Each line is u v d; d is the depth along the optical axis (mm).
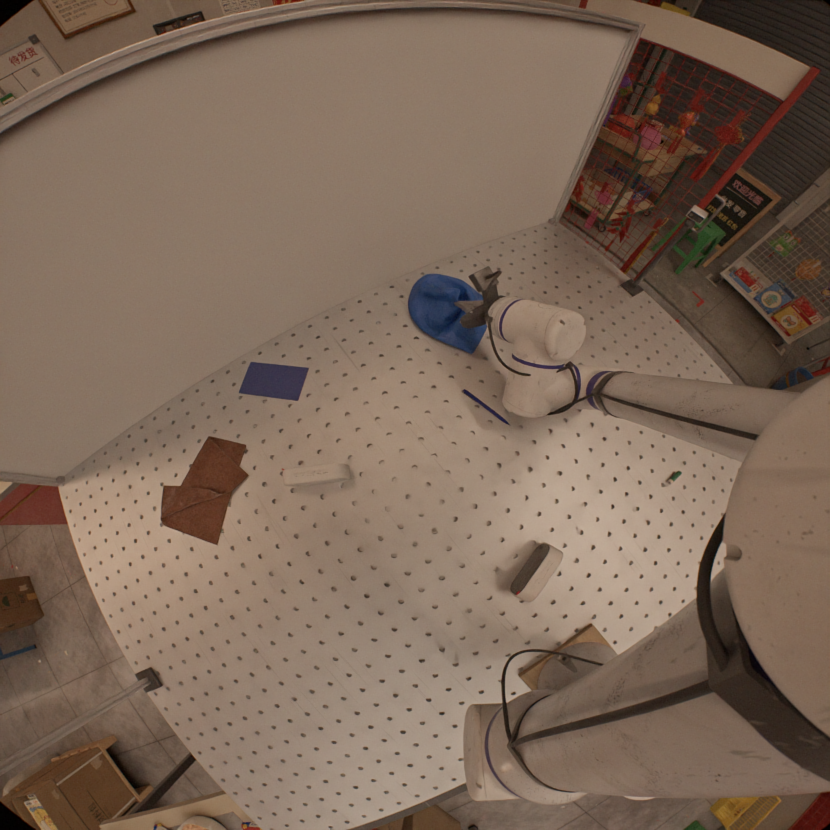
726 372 1778
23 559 1233
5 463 450
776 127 1948
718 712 69
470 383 735
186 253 427
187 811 405
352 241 630
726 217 1753
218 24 163
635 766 96
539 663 520
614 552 610
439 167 548
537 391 546
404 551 611
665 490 655
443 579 597
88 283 348
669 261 2117
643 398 368
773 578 62
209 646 518
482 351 764
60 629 1116
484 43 313
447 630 556
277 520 623
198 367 683
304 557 600
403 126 422
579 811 875
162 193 317
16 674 948
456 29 278
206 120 265
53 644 1074
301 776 416
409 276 841
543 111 497
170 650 505
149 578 560
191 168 312
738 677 63
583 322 481
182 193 336
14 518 678
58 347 387
